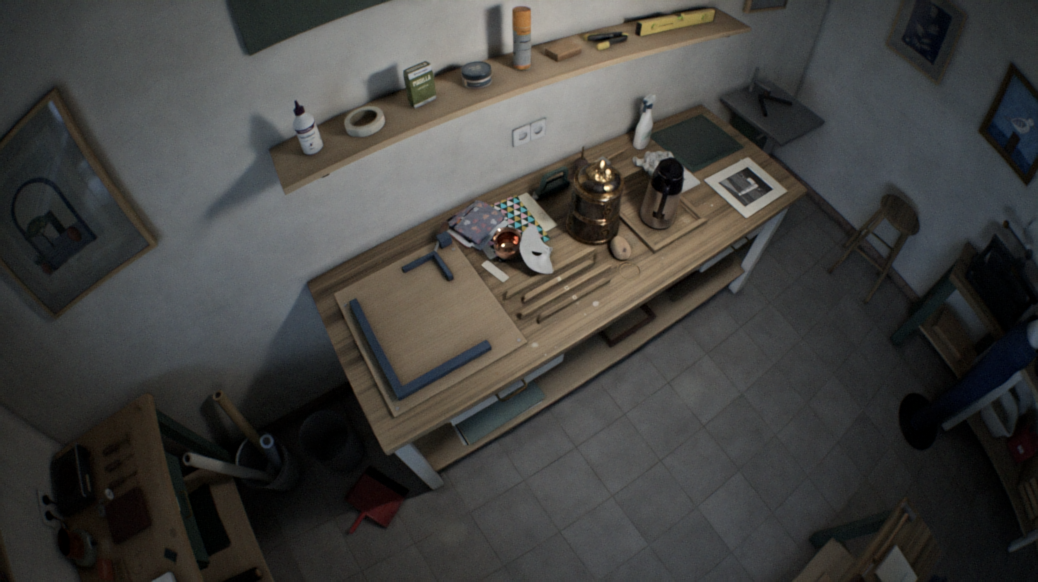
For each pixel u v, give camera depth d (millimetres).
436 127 1520
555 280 1639
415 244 1761
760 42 2138
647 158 1964
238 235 1345
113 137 850
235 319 1580
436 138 1556
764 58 2276
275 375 1953
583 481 2134
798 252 2873
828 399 2300
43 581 693
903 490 1948
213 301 1455
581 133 1958
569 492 2106
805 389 2343
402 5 1115
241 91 1025
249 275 1486
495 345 1517
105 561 1016
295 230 1481
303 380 2105
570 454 2209
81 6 546
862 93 2335
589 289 1618
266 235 1418
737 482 2090
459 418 1525
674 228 1796
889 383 2323
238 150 1144
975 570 1519
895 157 2334
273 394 2040
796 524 1939
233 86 1000
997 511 1699
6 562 440
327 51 1096
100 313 1144
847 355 2444
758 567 1842
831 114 2645
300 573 1851
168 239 1176
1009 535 1552
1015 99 1273
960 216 2029
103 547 1048
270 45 971
